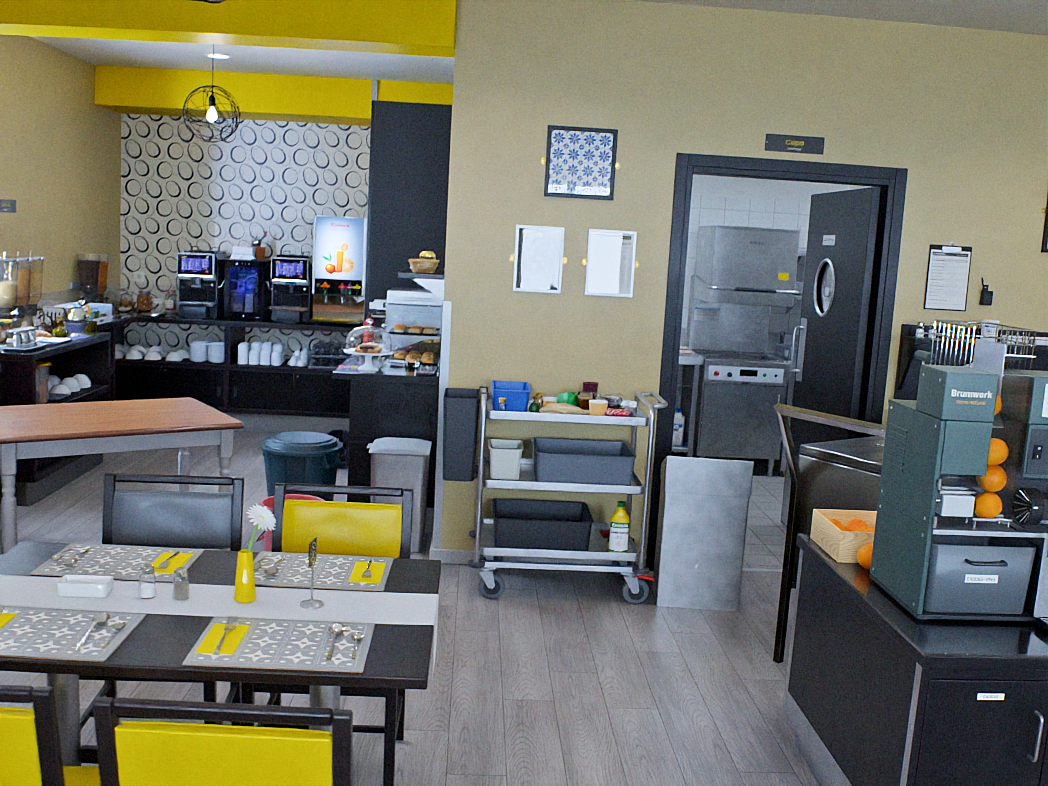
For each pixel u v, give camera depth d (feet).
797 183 26.476
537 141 16.251
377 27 15.402
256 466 23.318
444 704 11.992
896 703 8.528
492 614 14.980
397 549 10.669
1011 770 8.262
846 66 16.285
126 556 9.083
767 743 11.439
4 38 20.539
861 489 12.648
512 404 15.383
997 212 16.757
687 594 15.643
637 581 15.637
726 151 16.408
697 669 13.396
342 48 16.125
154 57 23.929
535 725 11.595
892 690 8.624
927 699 8.126
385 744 9.538
